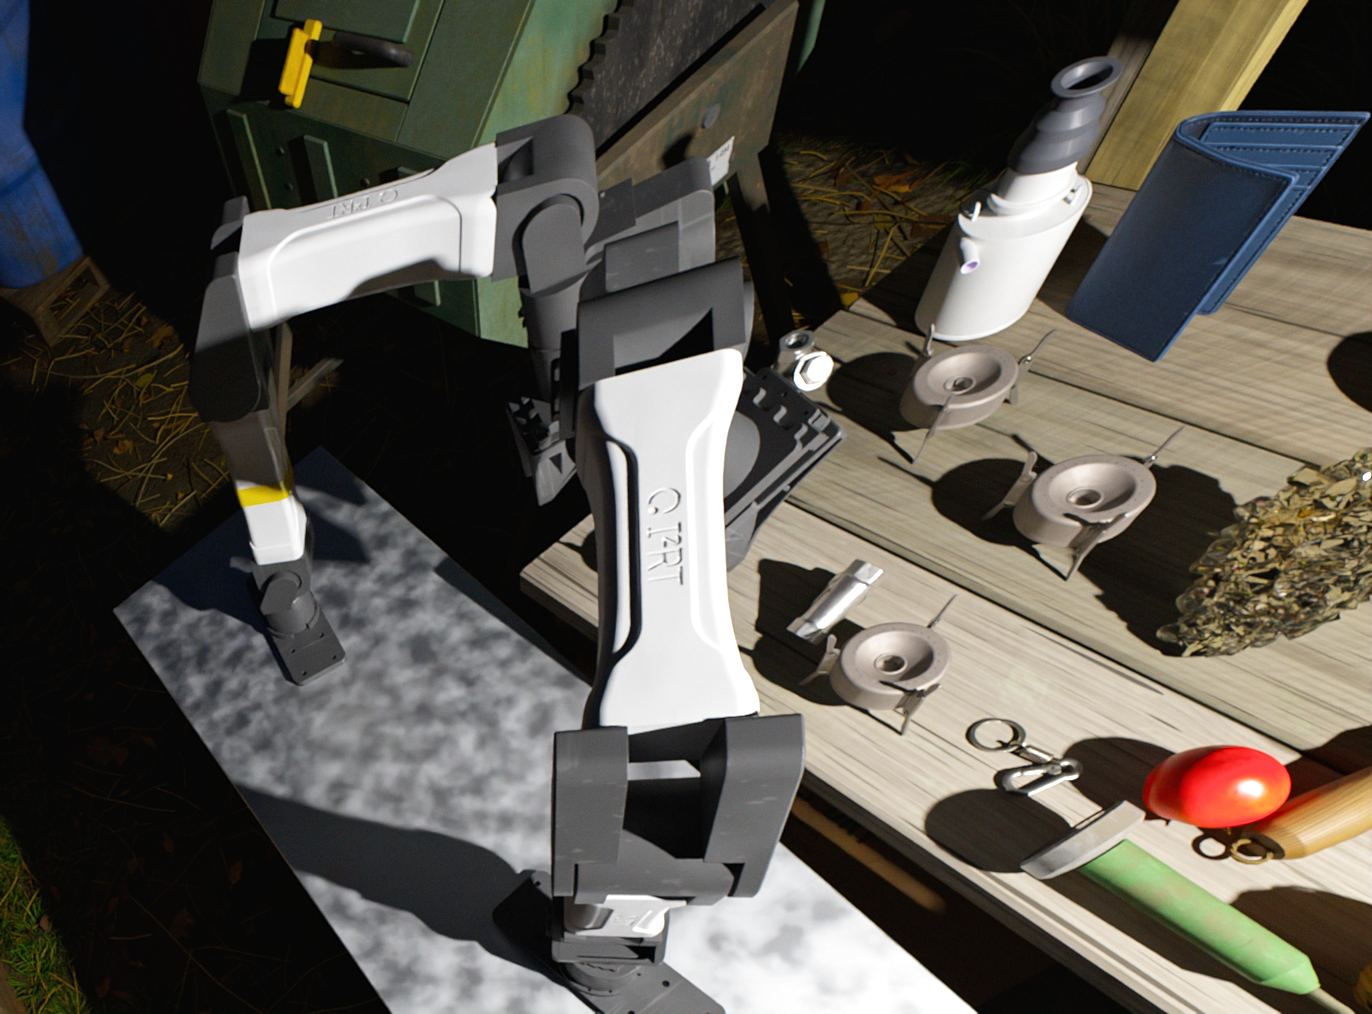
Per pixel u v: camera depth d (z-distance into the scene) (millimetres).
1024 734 582
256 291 592
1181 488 595
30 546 2471
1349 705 517
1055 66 1468
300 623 974
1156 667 566
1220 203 548
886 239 1600
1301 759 518
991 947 959
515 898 769
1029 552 623
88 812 1969
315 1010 1573
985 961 957
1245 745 532
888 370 718
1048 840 559
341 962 1583
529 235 527
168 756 1951
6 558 2503
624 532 358
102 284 2748
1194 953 509
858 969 644
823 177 1709
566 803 360
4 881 2046
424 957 798
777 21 884
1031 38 1480
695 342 364
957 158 1579
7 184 2447
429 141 948
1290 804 497
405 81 958
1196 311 592
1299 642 537
